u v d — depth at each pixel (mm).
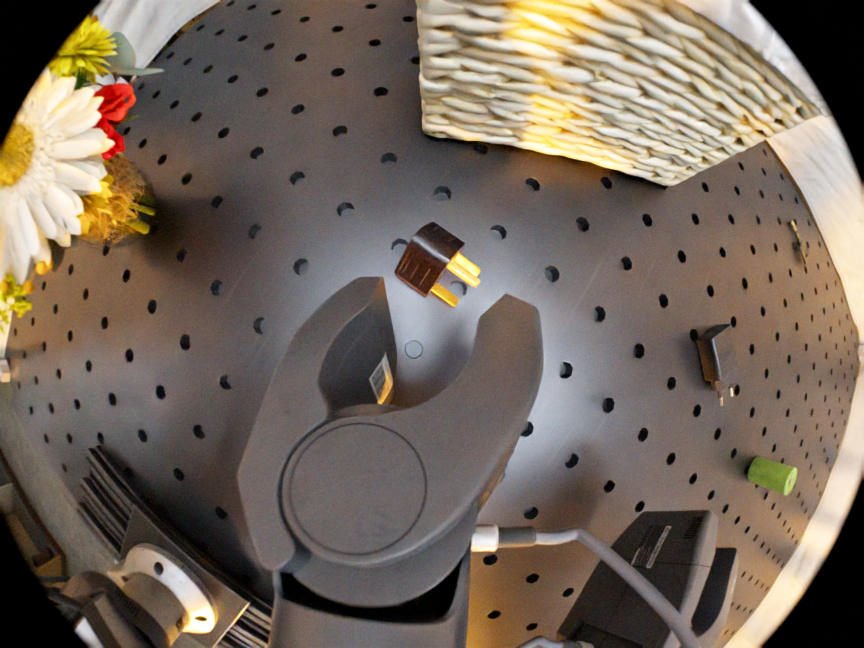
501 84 157
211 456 220
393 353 185
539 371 104
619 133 179
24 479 883
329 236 230
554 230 238
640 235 242
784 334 251
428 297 232
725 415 242
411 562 76
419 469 82
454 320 232
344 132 244
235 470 221
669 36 83
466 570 80
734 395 243
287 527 73
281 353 226
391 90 236
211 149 228
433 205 234
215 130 228
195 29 230
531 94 166
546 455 232
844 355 265
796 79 55
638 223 242
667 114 143
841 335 265
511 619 226
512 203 237
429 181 235
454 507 74
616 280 239
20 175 56
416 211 234
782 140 238
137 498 206
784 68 55
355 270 230
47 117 57
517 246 236
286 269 228
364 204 232
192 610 169
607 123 176
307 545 68
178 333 222
